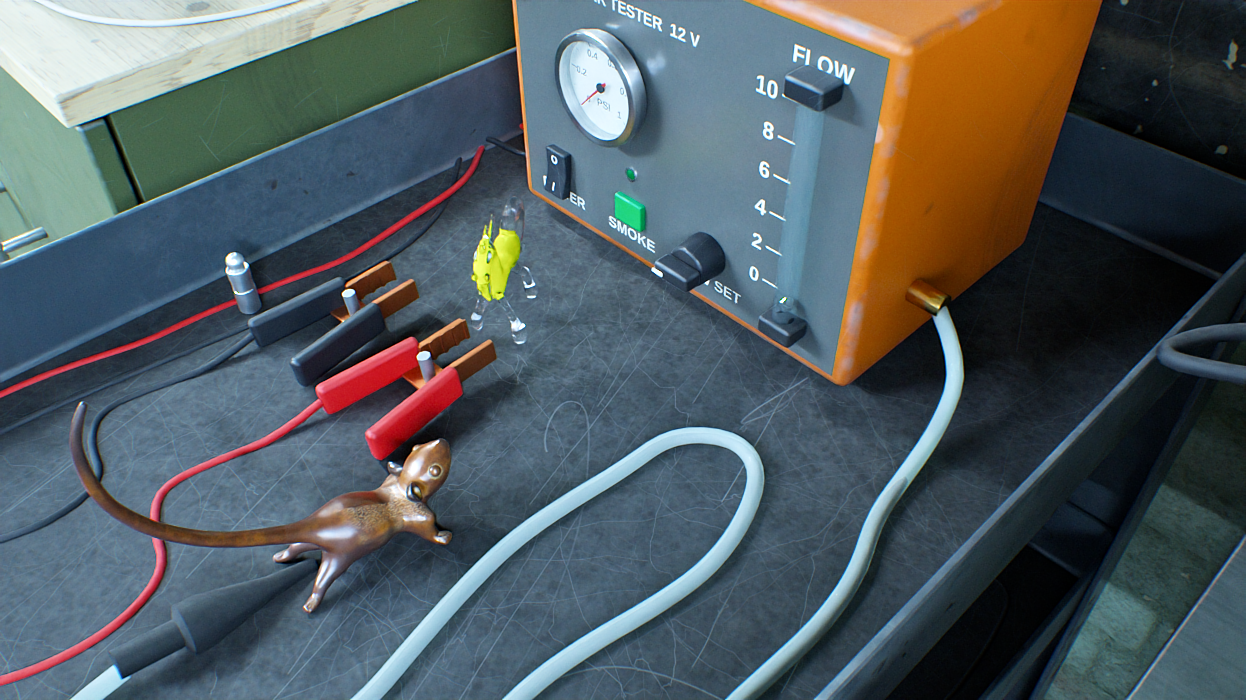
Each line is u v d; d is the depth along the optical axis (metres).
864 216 0.422
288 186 0.579
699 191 0.492
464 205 0.621
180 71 0.569
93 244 0.514
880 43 0.375
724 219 0.489
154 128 0.579
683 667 0.391
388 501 0.426
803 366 0.514
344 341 0.510
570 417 0.489
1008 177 0.499
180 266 0.556
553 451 0.473
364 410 0.494
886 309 0.473
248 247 0.580
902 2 0.392
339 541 0.408
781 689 0.384
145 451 0.476
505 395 0.501
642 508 0.448
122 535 0.441
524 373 0.512
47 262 0.502
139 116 0.569
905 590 0.416
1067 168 0.598
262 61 0.605
